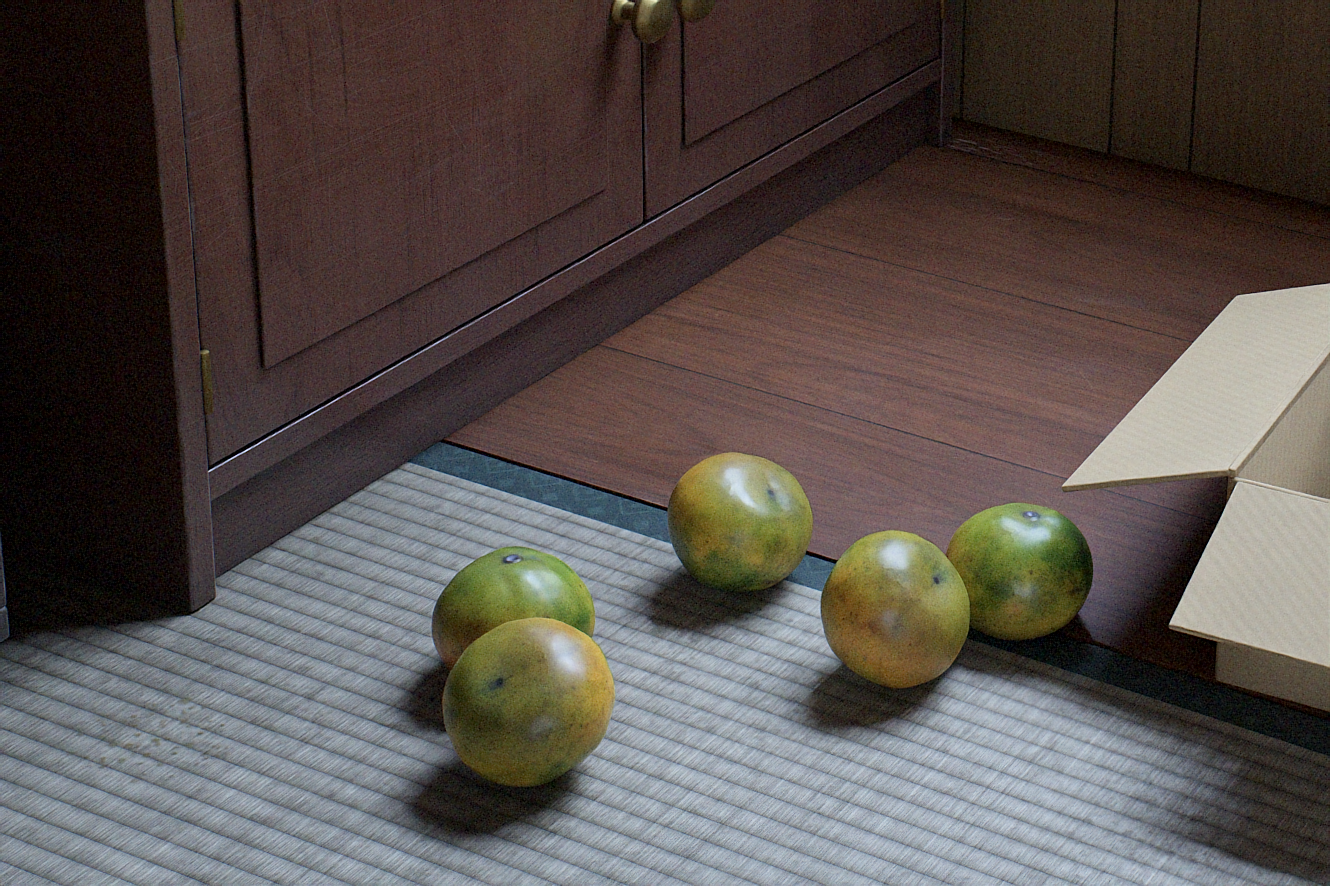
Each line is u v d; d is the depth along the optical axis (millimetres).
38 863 1266
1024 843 1303
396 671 1417
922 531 1569
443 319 1601
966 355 1783
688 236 1845
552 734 1297
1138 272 1919
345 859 1274
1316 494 1558
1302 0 2009
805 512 1494
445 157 1567
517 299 1662
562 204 1679
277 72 1429
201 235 1408
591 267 1726
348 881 1259
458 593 1385
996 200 2028
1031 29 2124
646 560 1527
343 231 1501
